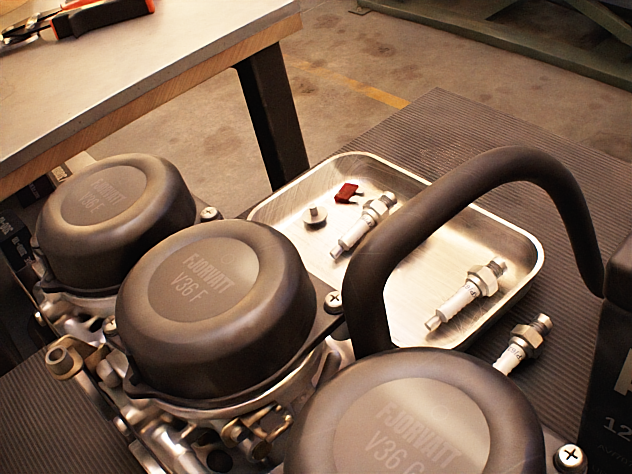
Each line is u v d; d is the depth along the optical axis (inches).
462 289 15.45
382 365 7.27
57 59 23.90
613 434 10.06
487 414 6.56
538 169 9.41
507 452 6.19
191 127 89.58
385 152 21.19
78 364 8.83
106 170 11.44
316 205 19.21
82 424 15.34
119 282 10.35
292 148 27.07
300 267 8.88
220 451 9.40
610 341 8.89
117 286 10.34
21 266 49.06
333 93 88.98
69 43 24.92
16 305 50.60
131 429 8.72
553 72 83.36
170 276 9.04
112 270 10.20
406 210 8.16
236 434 8.55
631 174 18.26
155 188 10.67
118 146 89.90
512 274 16.17
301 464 6.54
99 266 10.12
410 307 16.03
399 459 6.39
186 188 11.23
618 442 10.08
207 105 93.35
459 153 20.45
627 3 91.84
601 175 18.47
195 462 8.59
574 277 15.90
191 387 8.29
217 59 22.39
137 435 8.63
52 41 25.62
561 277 15.99
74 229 10.28
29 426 15.54
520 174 9.18
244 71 24.76
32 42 26.20
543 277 16.10
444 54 91.72
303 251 18.23
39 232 10.57
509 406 6.57
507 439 6.30
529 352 13.95
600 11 75.01
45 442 15.10
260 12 22.95
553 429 13.02
